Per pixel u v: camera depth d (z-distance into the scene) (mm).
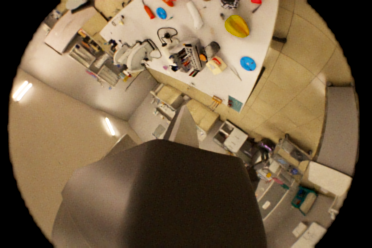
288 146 1389
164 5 301
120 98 4417
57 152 966
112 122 4000
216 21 284
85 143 1825
